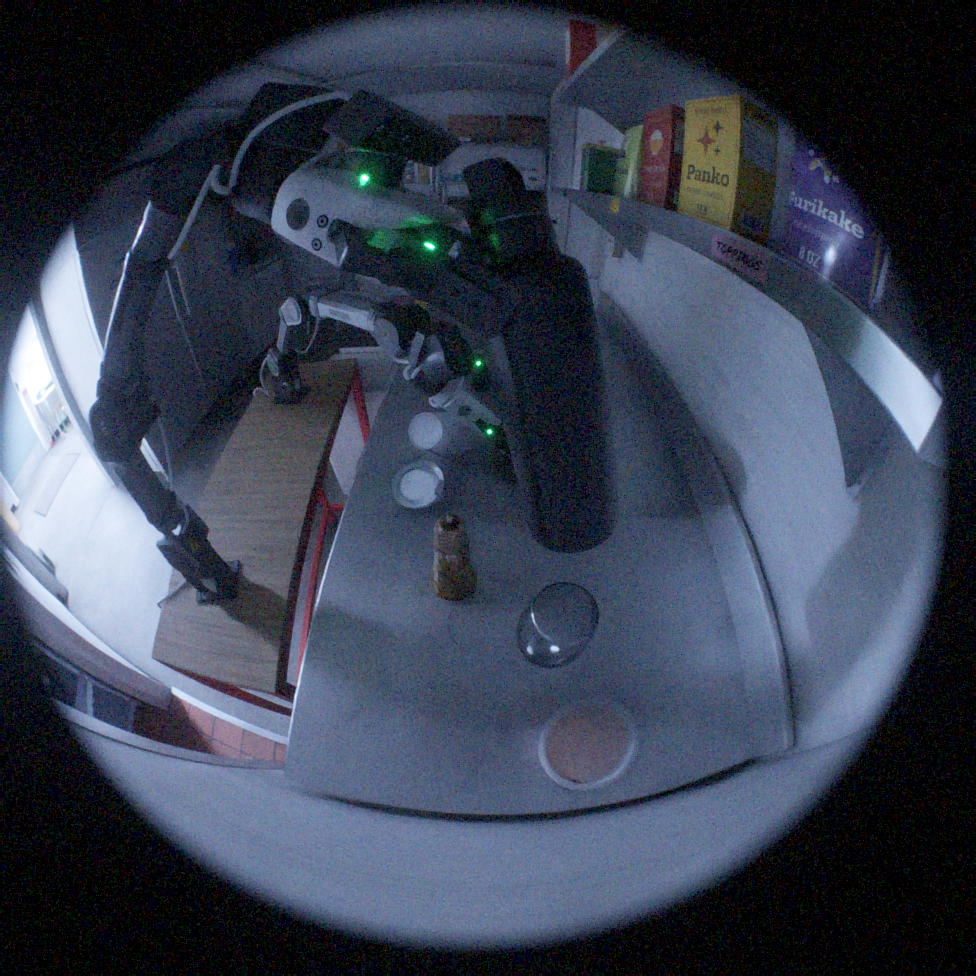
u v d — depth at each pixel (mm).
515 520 611
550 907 70
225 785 192
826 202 97
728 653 423
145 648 1064
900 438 162
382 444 735
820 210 109
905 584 132
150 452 1554
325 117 131
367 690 410
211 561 479
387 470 685
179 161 101
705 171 248
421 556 560
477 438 751
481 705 403
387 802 300
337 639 457
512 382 202
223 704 1001
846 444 211
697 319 641
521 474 243
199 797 125
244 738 921
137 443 282
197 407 1967
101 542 1418
